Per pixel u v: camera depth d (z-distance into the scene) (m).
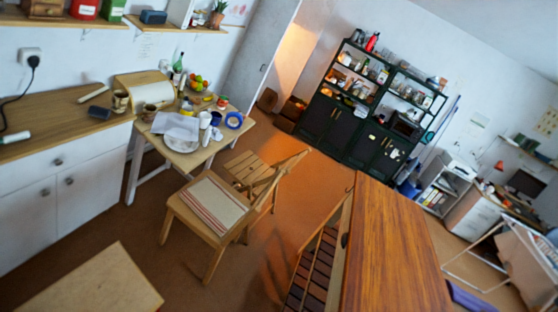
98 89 1.026
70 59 0.886
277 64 3.543
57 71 0.851
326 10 3.228
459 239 2.398
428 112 2.662
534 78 2.446
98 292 0.497
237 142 2.538
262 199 0.961
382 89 2.805
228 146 2.345
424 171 3.015
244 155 1.737
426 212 2.716
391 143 2.823
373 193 1.209
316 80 3.449
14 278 0.713
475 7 1.816
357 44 2.866
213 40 1.958
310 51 3.362
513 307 1.651
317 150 3.165
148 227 1.224
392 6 2.997
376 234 0.906
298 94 3.559
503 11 1.552
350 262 0.722
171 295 0.959
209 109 1.596
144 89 1.208
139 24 1.015
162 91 1.318
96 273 0.533
